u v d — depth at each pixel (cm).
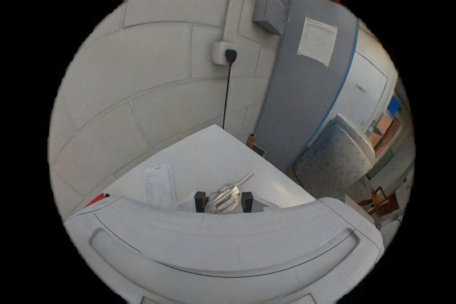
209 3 9.7
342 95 88.5
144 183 18.3
